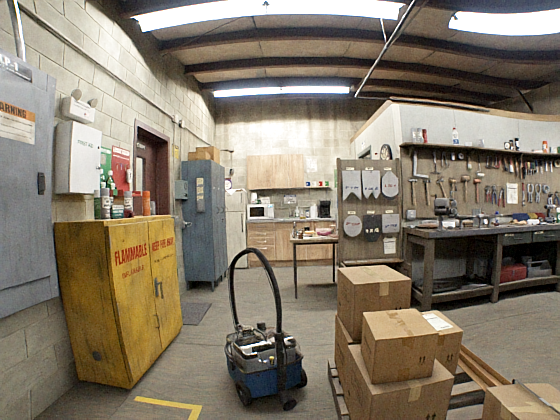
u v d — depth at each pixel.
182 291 4.024
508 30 2.259
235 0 2.057
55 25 1.467
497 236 2.838
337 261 5.974
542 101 3.844
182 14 2.174
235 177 6.246
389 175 3.405
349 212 3.491
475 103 5.907
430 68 4.059
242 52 3.714
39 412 1.311
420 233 3.001
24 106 1.151
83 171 1.701
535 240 2.832
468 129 3.503
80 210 1.862
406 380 1.012
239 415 1.470
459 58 3.448
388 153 3.690
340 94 6.002
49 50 1.430
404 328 1.086
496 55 3.090
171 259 2.510
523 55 3.085
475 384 1.340
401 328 1.089
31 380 1.274
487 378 1.312
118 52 2.196
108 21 1.968
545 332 1.994
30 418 1.274
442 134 3.511
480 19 2.150
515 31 2.264
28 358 1.267
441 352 1.485
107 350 1.561
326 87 5.038
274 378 1.609
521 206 3.501
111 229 1.566
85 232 1.533
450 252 3.569
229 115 6.197
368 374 1.101
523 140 3.496
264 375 1.585
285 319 3.079
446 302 3.171
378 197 3.482
